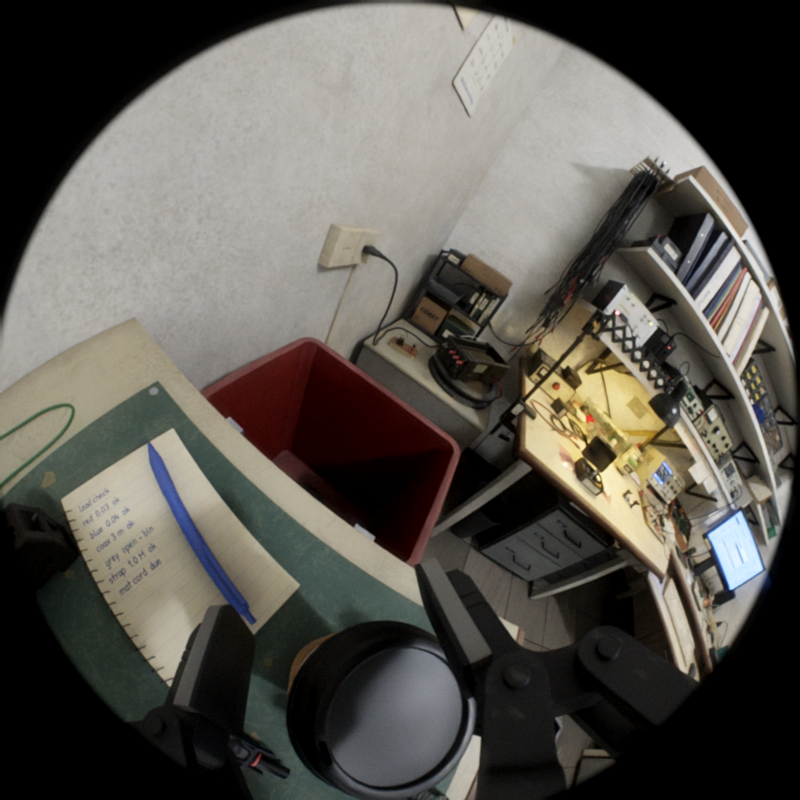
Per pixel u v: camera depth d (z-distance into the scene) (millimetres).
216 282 303
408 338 1114
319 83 174
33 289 80
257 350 500
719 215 318
